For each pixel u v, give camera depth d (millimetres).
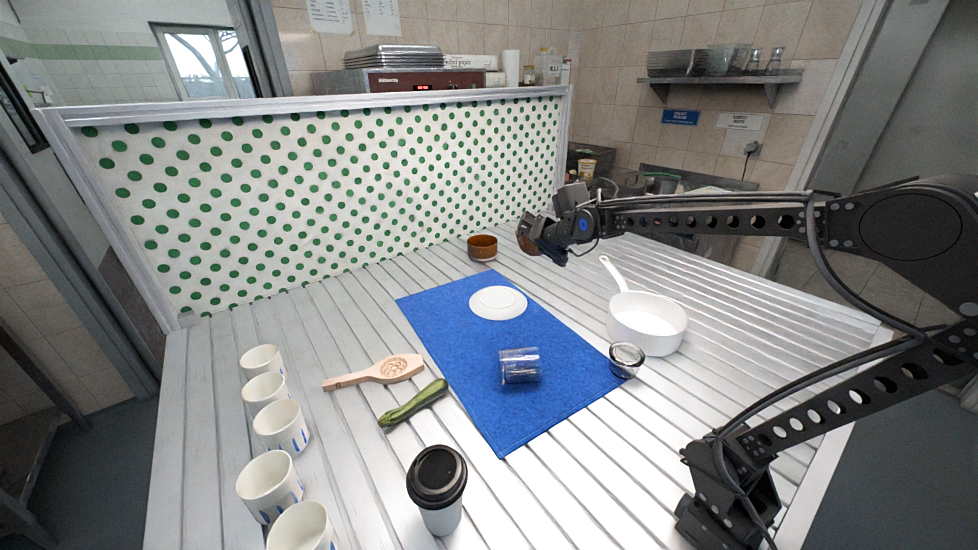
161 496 615
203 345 965
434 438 704
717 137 2261
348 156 1165
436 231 1500
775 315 1044
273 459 600
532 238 774
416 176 1344
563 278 1248
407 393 805
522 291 1170
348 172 1184
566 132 1705
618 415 743
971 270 247
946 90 2598
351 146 1159
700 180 2376
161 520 581
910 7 2554
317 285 1236
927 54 2617
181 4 4463
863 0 1616
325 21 1757
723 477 453
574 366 865
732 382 822
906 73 2657
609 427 726
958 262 251
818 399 373
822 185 3226
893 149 2888
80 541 1316
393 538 562
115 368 1771
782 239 2179
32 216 1412
